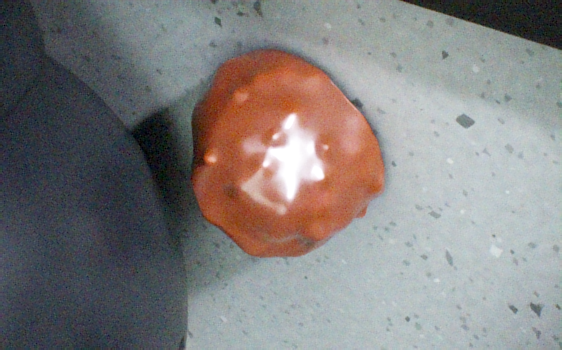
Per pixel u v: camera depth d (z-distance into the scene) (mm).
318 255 250
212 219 218
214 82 222
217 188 216
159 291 225
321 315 260
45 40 261
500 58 199
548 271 218
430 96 211
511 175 211
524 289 223
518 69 198
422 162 220
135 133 261
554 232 212
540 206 211
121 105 259
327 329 262
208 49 235
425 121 215
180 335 234
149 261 223
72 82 232
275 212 214
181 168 259
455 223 224
